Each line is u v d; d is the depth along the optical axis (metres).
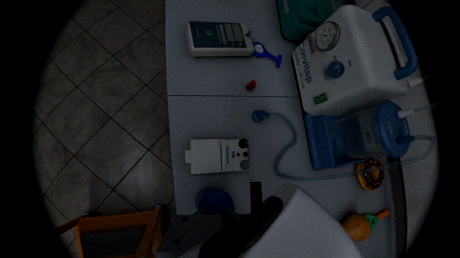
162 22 1.322
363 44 0.287
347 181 0.469
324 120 0.400
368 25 0.299
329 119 0.456
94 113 1.058
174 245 0.127
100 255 0.685
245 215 0.190
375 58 0.281
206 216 0.184
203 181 0.344
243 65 0.423
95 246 0.686
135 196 1.058
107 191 1.008
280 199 0.089
